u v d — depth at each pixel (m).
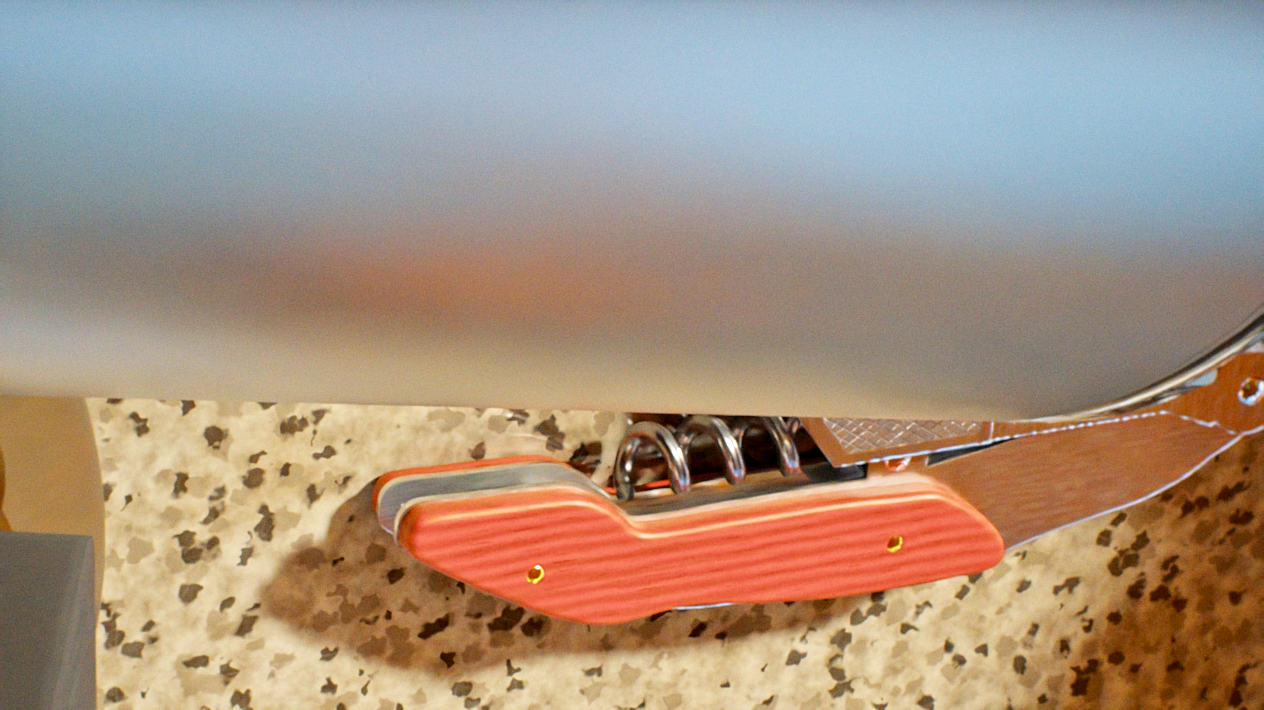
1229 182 0.259
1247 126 0.255
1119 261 0.266
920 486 0.450
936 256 0.259
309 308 0.250
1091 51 0.244
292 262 0.243
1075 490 0.461
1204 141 0.255
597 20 0.229
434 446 0.434
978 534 0.453
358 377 0.267
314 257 0.242
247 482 0.426
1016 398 0.292
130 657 0.430
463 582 0.427
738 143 0.241
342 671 0.442
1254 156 0.258
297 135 0.230
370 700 0.446
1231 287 0.273
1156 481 0.466
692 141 0.240
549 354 0.265
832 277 0.259
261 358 0.259
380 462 0.432
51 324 0.246
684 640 0.461
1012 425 0.451
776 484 0.448
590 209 0.244
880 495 0.446
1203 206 0.261
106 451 0.417
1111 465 0.462
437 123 0.232
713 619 0.461
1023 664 0.484
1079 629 0.486
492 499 0.426
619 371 0.272
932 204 0.253
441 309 0.253
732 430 0.445
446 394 0.277
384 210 0.239
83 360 0.255
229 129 0.227
